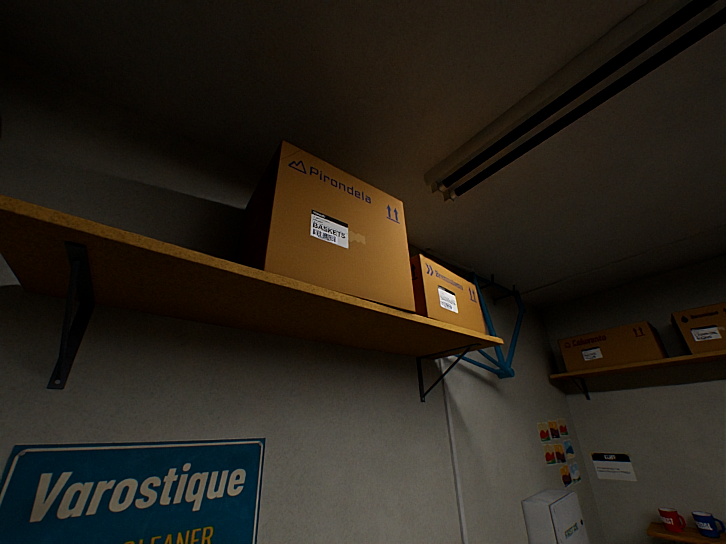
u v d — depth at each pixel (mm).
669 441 1602
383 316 692
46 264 433
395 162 977
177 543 528
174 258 428
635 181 1066
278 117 817
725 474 1408
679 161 976
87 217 629
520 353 1822
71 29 602
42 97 650
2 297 500
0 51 625
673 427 1605
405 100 782
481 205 1185
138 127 776
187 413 620
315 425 797
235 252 832
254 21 609
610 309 1997
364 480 828
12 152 579
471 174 971
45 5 561
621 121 838
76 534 453
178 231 749
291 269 559
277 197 605
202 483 588
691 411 1565
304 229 616
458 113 818
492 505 1140
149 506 523
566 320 2204
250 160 952
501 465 1274
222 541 572
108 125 726
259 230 634
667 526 1438
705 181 1065
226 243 824
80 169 651
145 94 740
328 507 736
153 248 409
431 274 865
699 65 691
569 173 1029
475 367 1422
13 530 414
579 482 1730
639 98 773
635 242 1465
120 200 685
